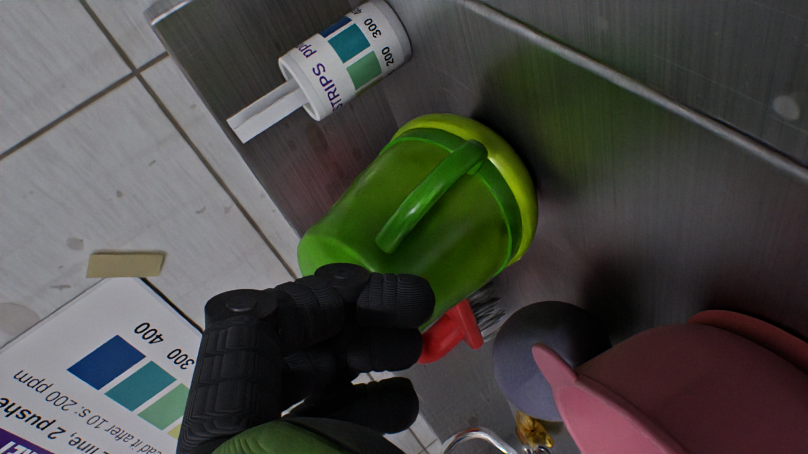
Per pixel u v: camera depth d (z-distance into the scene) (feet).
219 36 1.043
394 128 1.364
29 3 0.930
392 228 0.686
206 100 1.095
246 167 1.301
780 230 0.505
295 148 1.253
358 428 0.273
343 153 1.327
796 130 0.358
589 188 0.749
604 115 0.626
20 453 1.399
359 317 0.472
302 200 1.340
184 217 1.291
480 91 0.852
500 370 0.981
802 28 0.315
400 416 0.516
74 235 1.183
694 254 0.639
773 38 0.334
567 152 0.741
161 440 1.629
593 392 0.586
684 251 0.653
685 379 0.553
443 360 2.065
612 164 0.670
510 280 1.319
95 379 1.395
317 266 0.787
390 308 0.470
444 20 0.816
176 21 0.993
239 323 0.394
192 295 1.420
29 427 1.371
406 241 0.727
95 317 1.302
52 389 1.347
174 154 1.199
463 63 0.845
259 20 1.064
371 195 0.765
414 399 0.527
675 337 0.613
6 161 1.040
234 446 0.264
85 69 1.027
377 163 0.818
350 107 1.268
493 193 0.786
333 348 0.501
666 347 0.602
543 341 0.899
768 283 0.561
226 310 0.411
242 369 0.345
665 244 0.677
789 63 0.334
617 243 0.775
